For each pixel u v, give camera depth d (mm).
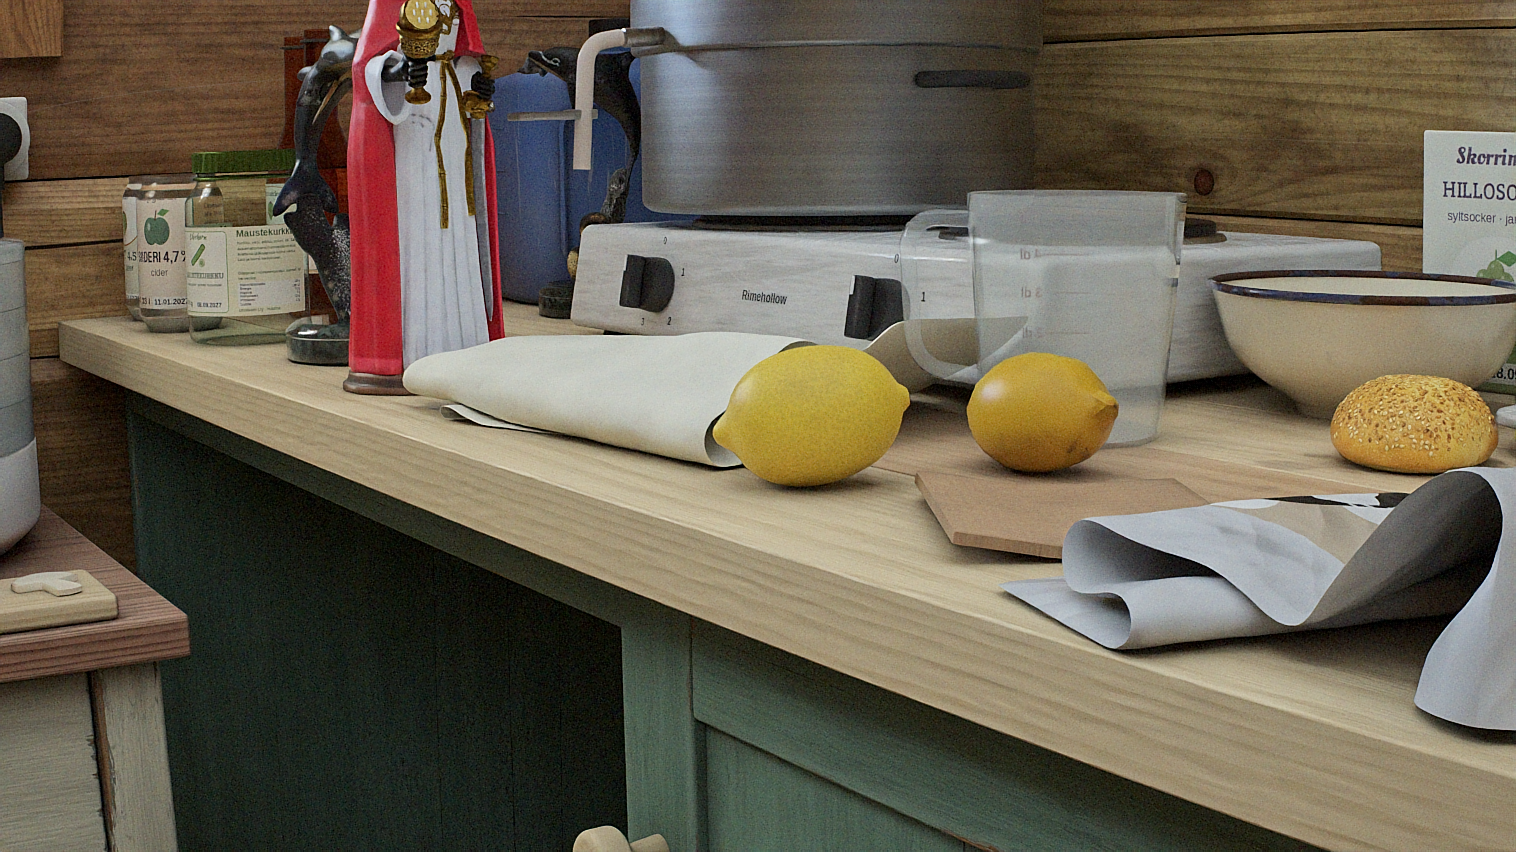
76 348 1413
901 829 633
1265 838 485
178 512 1528
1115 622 500
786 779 690
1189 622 476
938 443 817
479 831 1729
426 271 1001
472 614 1701
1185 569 541
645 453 800
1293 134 1172
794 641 602
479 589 1702
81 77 1457
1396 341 816
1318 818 424
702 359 802
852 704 640
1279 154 1184
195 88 1516
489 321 1048
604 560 704
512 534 769
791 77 1101
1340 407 753
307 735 1618
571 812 1786
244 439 1234
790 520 658
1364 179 1128
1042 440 715
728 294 1103
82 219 1473
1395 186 1108
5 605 1001
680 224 1243
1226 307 879
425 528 984
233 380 1068
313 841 1631
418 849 1694
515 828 1751
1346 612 487
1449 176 963
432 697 1686
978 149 1134
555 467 768
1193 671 464
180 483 1526
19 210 1441
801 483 709
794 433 692
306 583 1603
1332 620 486
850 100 1099
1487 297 812
